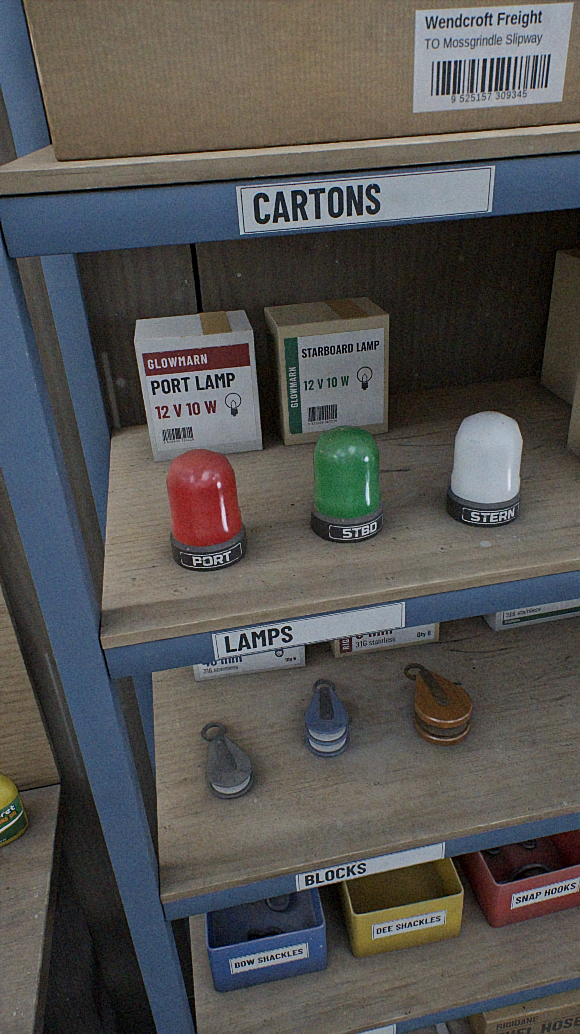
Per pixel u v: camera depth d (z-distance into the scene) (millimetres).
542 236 935
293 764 840
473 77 478
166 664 578
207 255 864
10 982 921
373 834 755
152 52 428
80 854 1307
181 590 599
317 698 873
